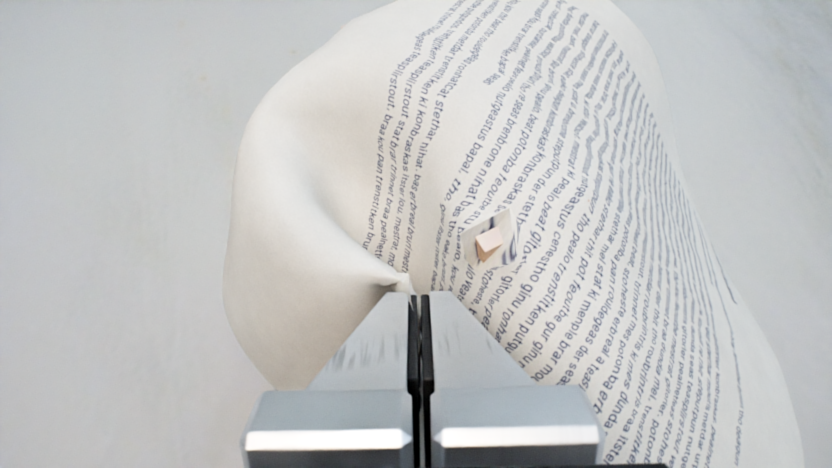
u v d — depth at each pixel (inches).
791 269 9.71
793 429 6.71
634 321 5.07
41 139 12.46
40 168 12.03
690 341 5.65
